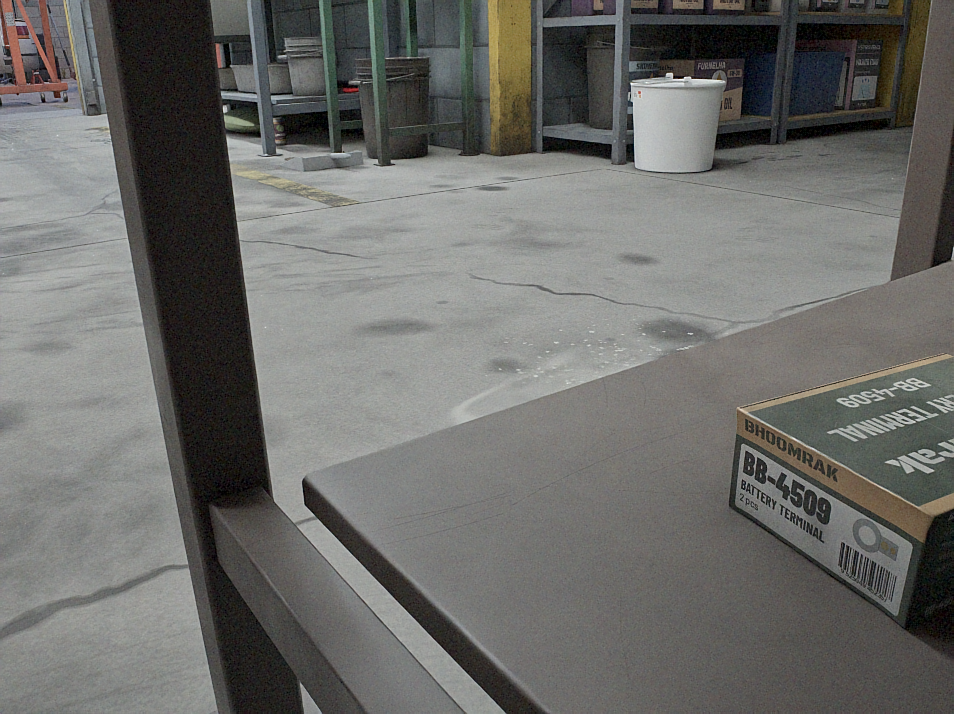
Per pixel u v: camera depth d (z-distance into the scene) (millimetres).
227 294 398
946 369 386
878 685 264
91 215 2225
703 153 2636
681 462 409
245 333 410
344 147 3514
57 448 915
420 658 591
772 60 3337
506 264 1619
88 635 618
